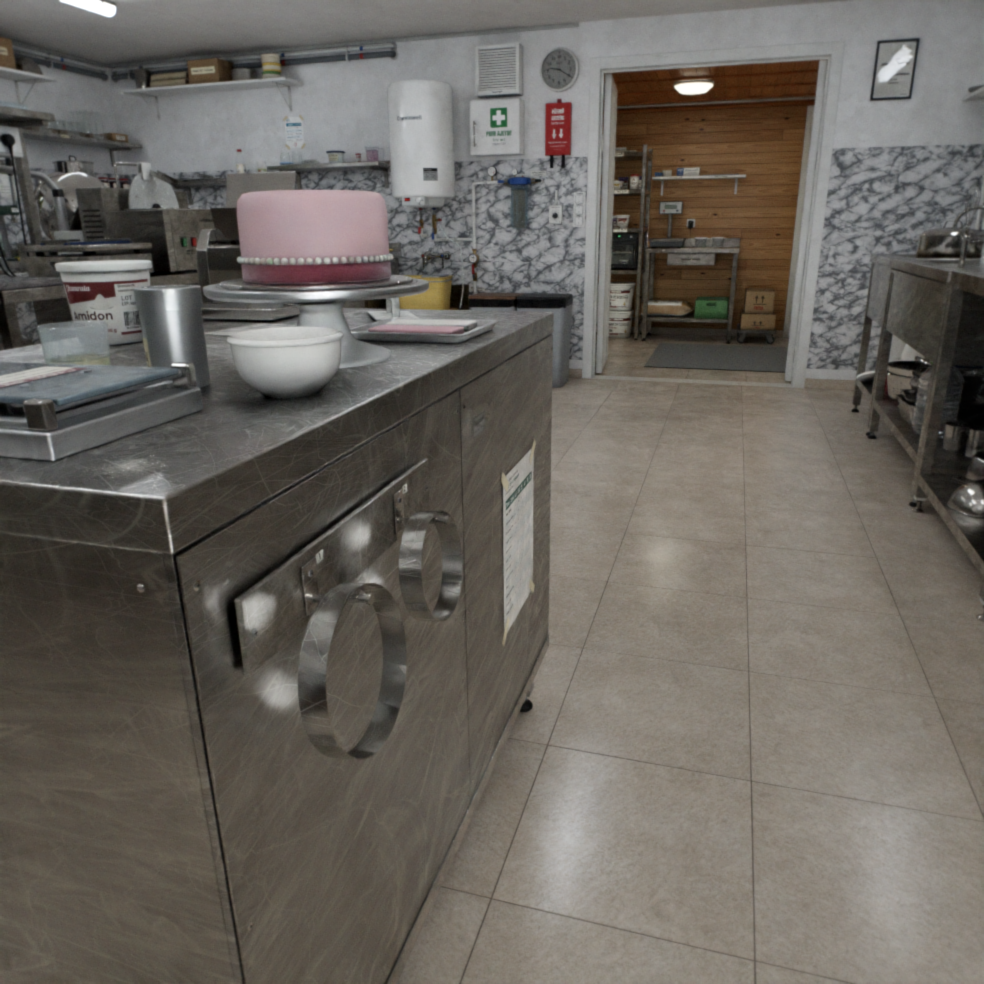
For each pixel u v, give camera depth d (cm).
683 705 179.3
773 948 118.5
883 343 382.8
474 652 119.4
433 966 116.4
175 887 61.9
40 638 57.0
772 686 186.3
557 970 115.6
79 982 70.6
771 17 462.5
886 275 389.9
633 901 127.3
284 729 65.8
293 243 87.6
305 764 69.9
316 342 74.1
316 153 570.7
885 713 175.4
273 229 87.5
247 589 58.7
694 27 475.7
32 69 509.3
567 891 129.4
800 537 274.6
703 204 741.8
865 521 288.7
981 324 275.3
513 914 125.2
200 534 52.6
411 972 115.5
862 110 464.2
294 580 63.5
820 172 480.6
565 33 497.6
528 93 515.5
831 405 473.5
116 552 52.1
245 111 576.2
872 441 394.5
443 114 502.9
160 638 53.4
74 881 65.7
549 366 153.1
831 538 273.4
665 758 161.5
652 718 174.7
